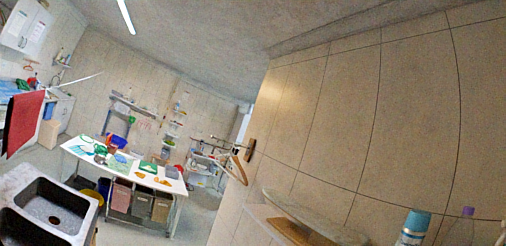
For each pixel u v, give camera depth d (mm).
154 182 1664
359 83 682
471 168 224
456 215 193
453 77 366
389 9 637
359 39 777
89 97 2643
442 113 363
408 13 573
